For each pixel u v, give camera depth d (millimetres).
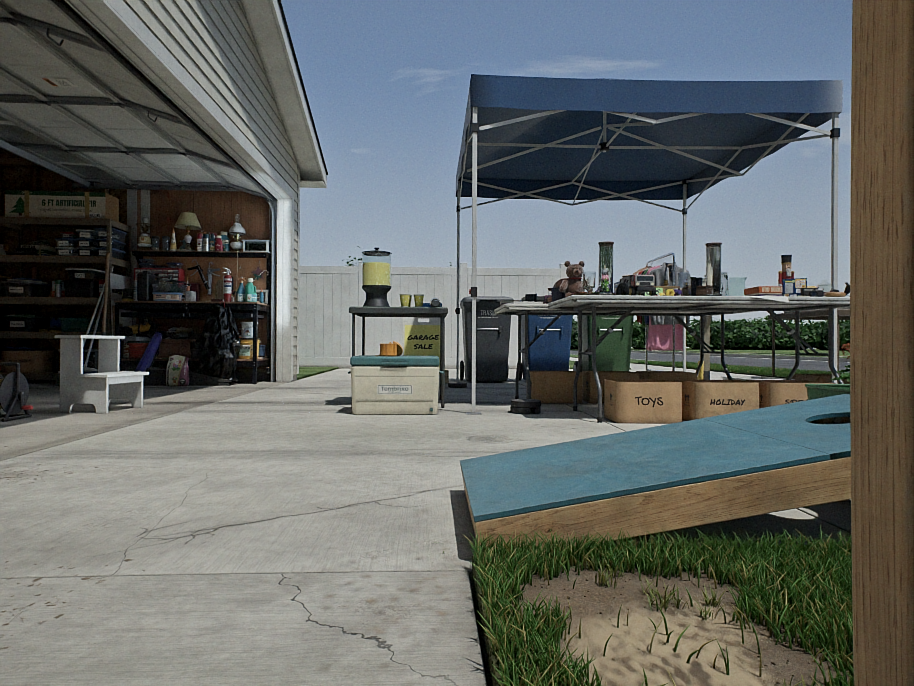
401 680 839
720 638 899
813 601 1005
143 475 2118
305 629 986
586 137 5854
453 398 5111
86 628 993
